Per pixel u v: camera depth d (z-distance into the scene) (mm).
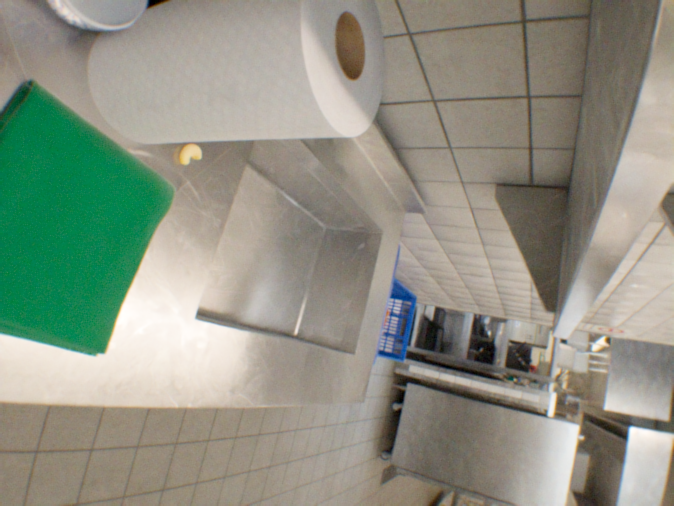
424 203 1098
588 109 422
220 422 1815
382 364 3664
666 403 3201
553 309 747
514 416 3411
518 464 3257
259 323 847
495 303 2190
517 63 537
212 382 503
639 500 2731
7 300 279
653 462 2790
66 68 312
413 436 3716
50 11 292
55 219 312
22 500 1029
